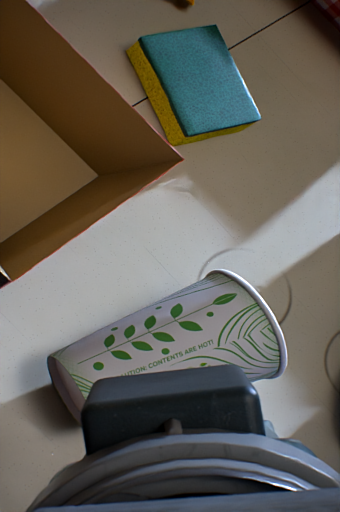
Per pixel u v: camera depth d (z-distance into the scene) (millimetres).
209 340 494
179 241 582
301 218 625
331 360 605
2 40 514
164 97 587
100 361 482
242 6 653
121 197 494
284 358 510
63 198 525
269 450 158
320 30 677
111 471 157
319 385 596
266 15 660
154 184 586
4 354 517
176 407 168
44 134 531
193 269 581
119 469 157
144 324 498
